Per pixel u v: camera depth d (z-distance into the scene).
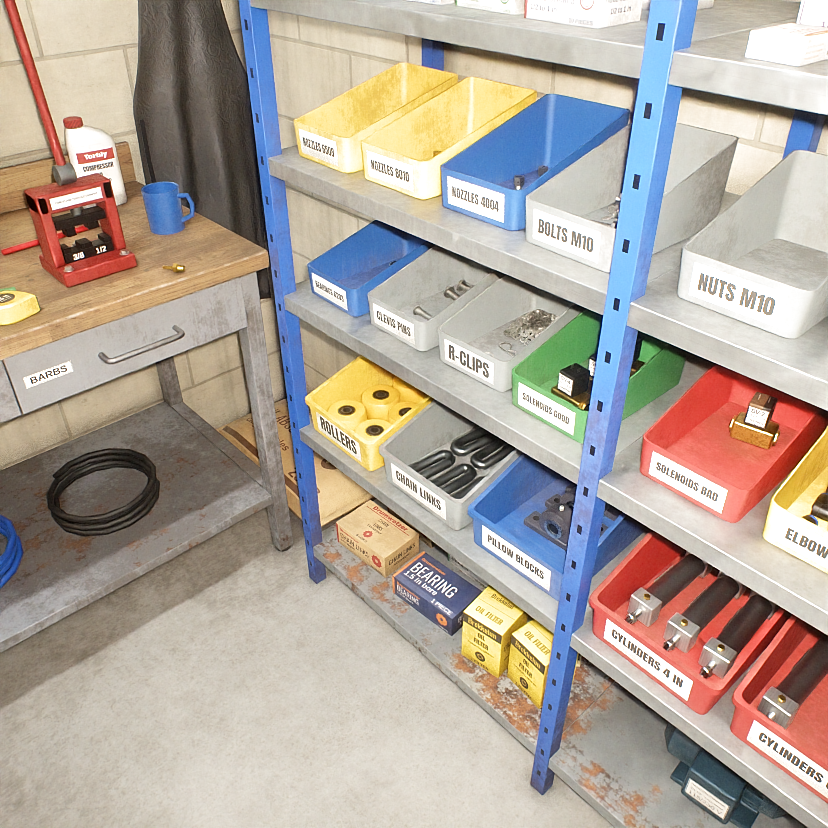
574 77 1.374
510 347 1.365
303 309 1.513
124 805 1.561
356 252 1.601
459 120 1.389
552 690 1.384
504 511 1.491
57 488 1.965
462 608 1.725
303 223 2.242
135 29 1.886
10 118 1.782
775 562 0.947
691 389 1.105
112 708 1.744
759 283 0.837
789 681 1.146
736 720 1.102
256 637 1.906
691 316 0.888
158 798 1.572
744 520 1.009
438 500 1.467
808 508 1.021
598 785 1.448
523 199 1.071
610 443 1.051
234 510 1.965
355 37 1.760
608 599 1.270
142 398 2.359
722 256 0.975
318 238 2.214
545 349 1.238
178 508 1.972
